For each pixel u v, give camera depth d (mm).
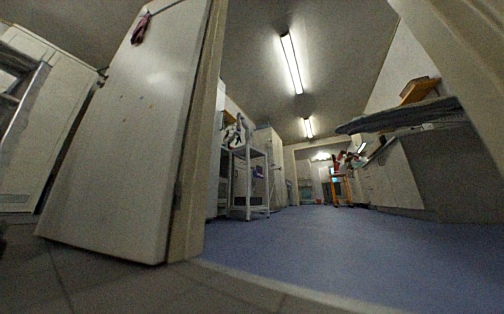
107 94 784
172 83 616
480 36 221
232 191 1796
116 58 940
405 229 815
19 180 1236
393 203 1479
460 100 274
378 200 1904
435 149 1049
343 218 1439
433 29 298
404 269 352
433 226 849
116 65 894
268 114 3668
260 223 1224
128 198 468
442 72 302
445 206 936
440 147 1036
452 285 266
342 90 2799
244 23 1718
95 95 835
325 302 250
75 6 1458
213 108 721
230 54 2122
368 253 480
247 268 398
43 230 557
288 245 608
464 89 262
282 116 3749
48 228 550
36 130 1374
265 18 1663
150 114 586
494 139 224
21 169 1256
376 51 1996
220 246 597
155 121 560
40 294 240
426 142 1091
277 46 1998
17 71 513
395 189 1396
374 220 1226
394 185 1405
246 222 1283
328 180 7465
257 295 278
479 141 925
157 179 457
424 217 1096
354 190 3361
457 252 427
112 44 1906
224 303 254
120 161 544
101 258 424
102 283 295
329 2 1486
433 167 1028
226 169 1954
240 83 2681
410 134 1161
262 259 462
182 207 488
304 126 4243
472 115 256
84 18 1579
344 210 2508
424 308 215
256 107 3392
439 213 944
